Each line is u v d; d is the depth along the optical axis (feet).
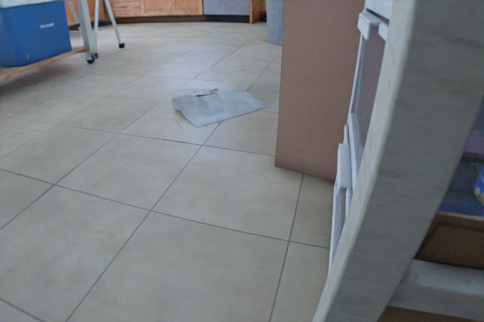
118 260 1.729
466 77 0.353
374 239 0.538
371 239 0.540
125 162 2.681
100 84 4.774
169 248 1.828
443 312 0.621
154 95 4.192
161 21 12.401
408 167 0.446
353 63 1.895
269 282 1.613
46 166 2.624
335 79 2.009
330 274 0.765
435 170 0.433
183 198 2.251
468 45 0.333
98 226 1.974
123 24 12.777
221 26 10.626
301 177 2.474
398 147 0.435
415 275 0.626
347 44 1.854
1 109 3.983
